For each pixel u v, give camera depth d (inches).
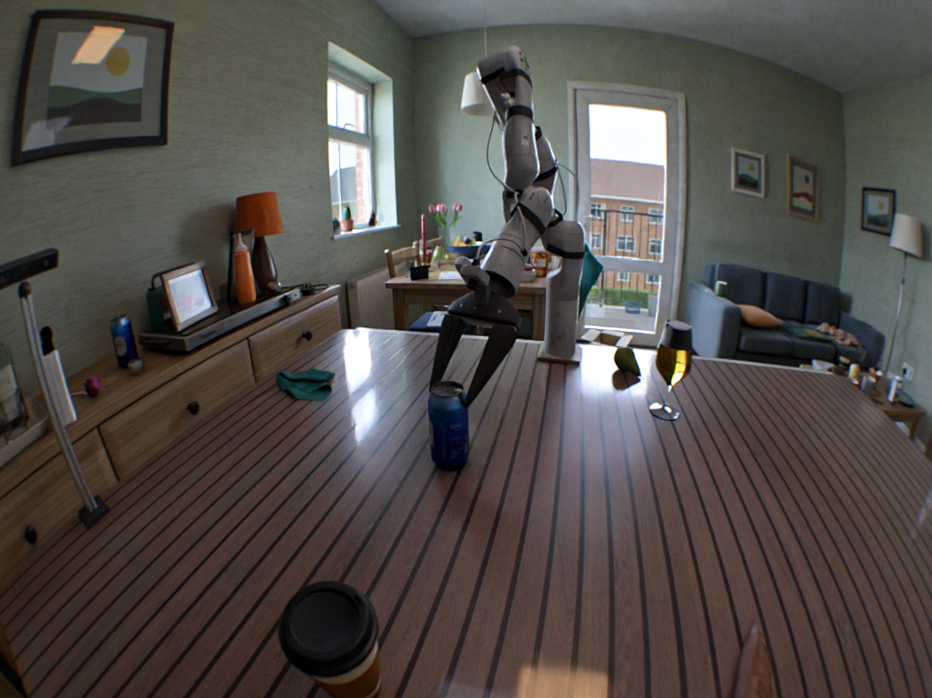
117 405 22.03
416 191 128.05
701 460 22.15
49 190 20.13
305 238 71.98
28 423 16.54
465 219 126.97
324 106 70.35
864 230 68.94
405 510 20.25
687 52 84.45
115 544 14.61
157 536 16.17
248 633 12.30
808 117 74.48
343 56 76.20
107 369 27.99
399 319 75.31
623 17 81.72
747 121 85.67
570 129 106.37
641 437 25.49
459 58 107.25
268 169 57.99
